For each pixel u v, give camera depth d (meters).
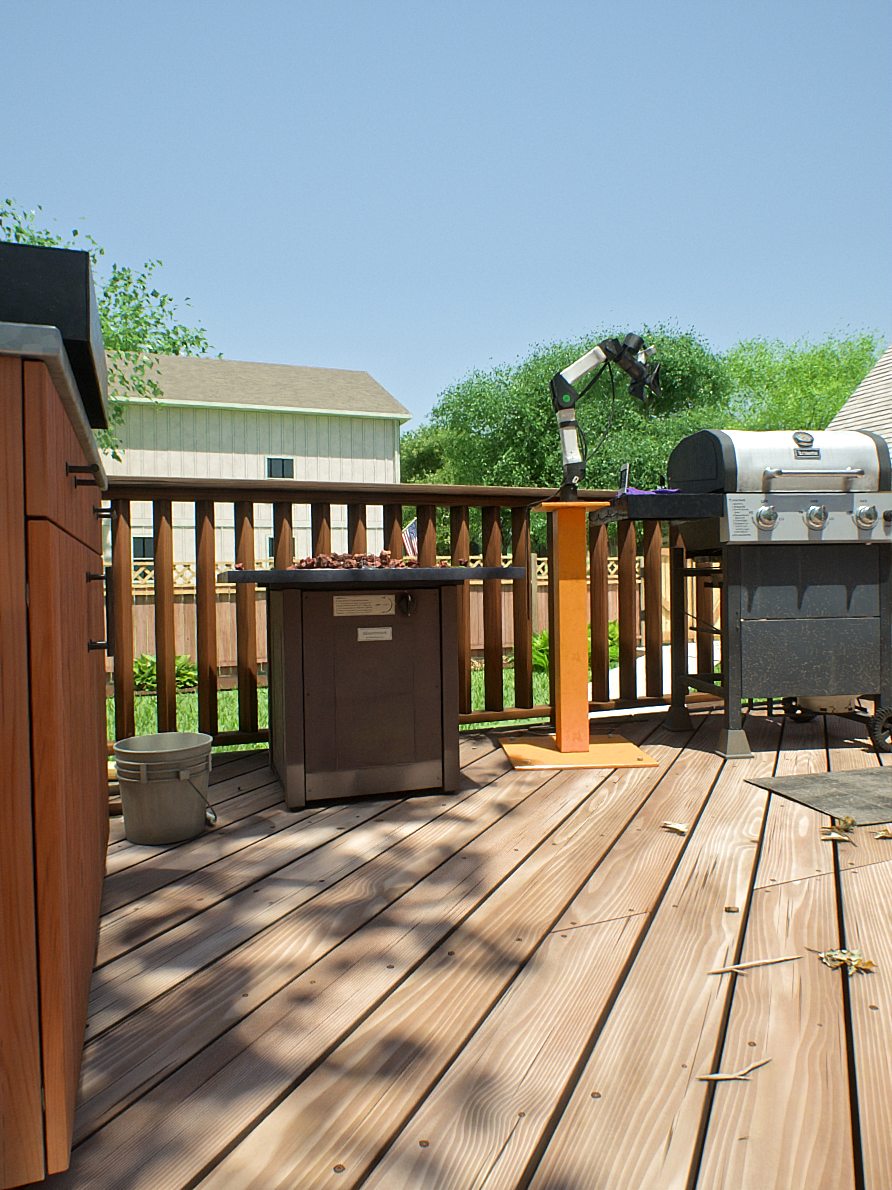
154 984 1.219
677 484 3.089
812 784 2.282
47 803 0.724
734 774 2.451
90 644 1.208
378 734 2.208
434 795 2.274
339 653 2.172
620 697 3.476
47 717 0.724
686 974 1.224
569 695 2.744
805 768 2.507
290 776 2.122
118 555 2.676
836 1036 1.047
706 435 2.812
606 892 1.553
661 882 1.596
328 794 2.164
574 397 2.740
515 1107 0.920
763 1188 0.787
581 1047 1.037
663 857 1.740
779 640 2.696
